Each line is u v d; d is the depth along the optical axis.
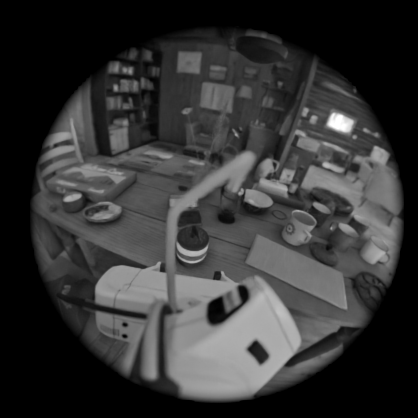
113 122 2.748
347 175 4.993
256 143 3.189
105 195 0.542
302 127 5.633
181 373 0.067
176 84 3.238
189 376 0.067
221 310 0.098
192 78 3.110
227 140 3.644
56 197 0.547
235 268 0.456
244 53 0.432
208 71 2.975
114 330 0.136
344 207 0.859
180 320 0.099
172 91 3.335
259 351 0.089
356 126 5.053
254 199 0.770
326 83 4.057
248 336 0.089
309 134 5.223
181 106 3.473
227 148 3.740
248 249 0.524
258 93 2.993
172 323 0.099
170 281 0.122
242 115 3.289
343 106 4.866
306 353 0.680
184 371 0.069
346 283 0.471
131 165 0.844
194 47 2.763
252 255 0.500
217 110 3.352
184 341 0.082
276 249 0.541
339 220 0.795
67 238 0.643
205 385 0.064
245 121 3.339
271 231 0.620
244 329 0.088
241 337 0.087
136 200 0.625
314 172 4.285
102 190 0.560
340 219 0.806
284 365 0.828
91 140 2.512
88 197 0.552
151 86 3.198
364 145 5.299
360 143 5.309
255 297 0.093
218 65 2.870
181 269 0.423
